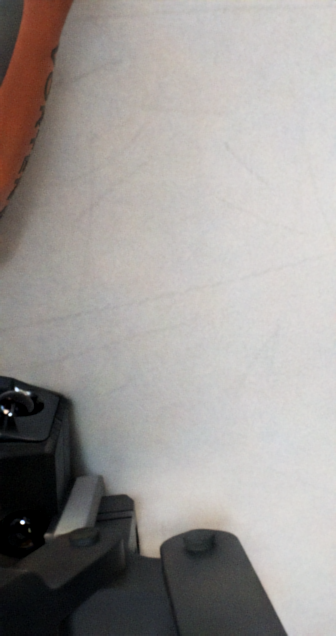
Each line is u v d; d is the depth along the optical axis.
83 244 0.153
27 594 0.099
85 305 0.157
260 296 0.157
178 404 0.164
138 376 0.162
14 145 0.127
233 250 0.154
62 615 0.105
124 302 0.157
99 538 0.121
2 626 0.094
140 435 0.166
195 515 0.173
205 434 0.167
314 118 0.146
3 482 0.131
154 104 0.145
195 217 0.152
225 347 0.160
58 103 0.145
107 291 0.156
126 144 0.147
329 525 0.174
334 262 0.155
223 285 0.156
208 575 0.103
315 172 0.150
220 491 0.171
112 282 0.156
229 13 0.140
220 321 0.159
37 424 0.142
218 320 0.159
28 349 0.160
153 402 0.164
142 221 0.152
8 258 0.154
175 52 0.142
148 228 0.152
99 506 0.153
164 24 0.141
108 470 0.169
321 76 0.144
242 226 0.153
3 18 0.119
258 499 0.172
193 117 0.146
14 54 0.121
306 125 0.147
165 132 0.147
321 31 0.142
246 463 0.169
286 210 0.152
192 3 0.140
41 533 0.137
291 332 0.160
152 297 0.157
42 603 0.101
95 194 0.150
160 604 0.111
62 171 0.149
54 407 0.150
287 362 0.162
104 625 0.115
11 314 0.157
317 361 0.162
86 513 0.137
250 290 0.157
